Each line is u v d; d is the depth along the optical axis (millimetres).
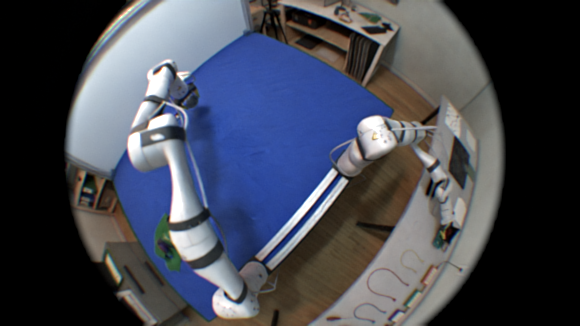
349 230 1437
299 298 1248
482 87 811
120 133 718
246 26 1004
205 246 263
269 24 2145
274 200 706
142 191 731
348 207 1503
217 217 690
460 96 1262
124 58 474
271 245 627
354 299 629
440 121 913
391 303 583
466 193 733
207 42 877
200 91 900
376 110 817
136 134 218
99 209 1230
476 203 617
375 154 401
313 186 717
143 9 357
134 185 742
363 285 653
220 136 803
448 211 534
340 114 814
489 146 637
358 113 813
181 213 249
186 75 564
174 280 584
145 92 743
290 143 778
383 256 695
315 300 1231
